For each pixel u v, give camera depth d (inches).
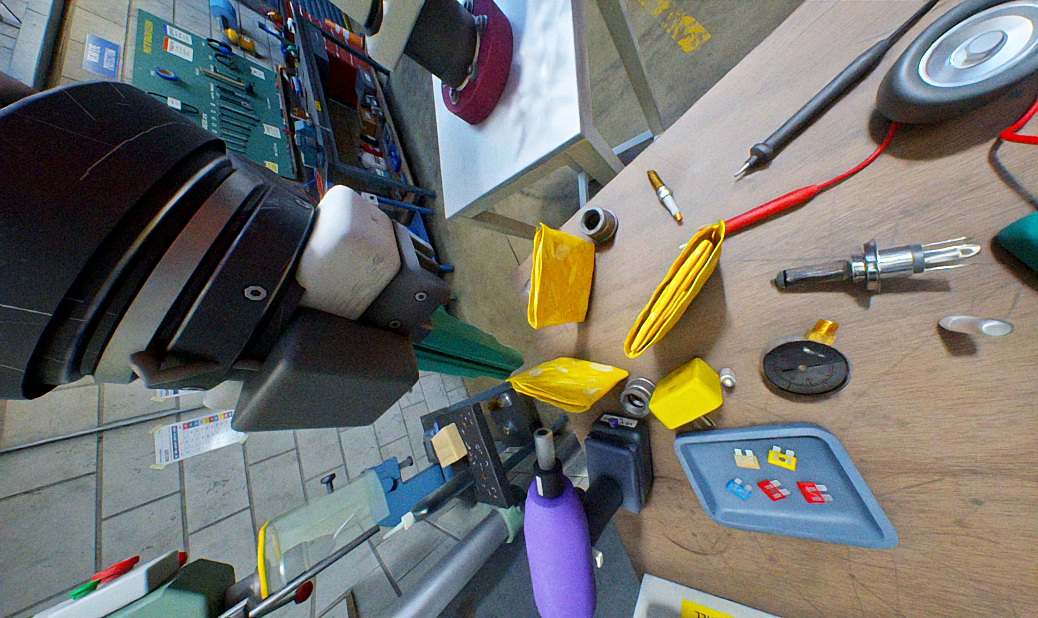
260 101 84.82
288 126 84.50
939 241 5.80
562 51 11.67
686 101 34.12
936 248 5.84
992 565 5.73
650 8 35.47
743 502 9.37
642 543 12.87
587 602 6.54
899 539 6.76
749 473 9.14
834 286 7.16
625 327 12.19
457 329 4.72
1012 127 4.85
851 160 6.62
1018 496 5.41
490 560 26.06
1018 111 4.90
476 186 18.00
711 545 10.46
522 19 13.10
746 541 9.51
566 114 12.00
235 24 88.05
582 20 12.17
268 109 85.63
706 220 9.26
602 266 12.65
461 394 89.88
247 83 81.48
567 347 14.95
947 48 4.76
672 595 11.24
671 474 11.38
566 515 6.58
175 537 39.33
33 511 32.63
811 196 7.26
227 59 83.02
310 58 77.96
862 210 6.60
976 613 5.95
